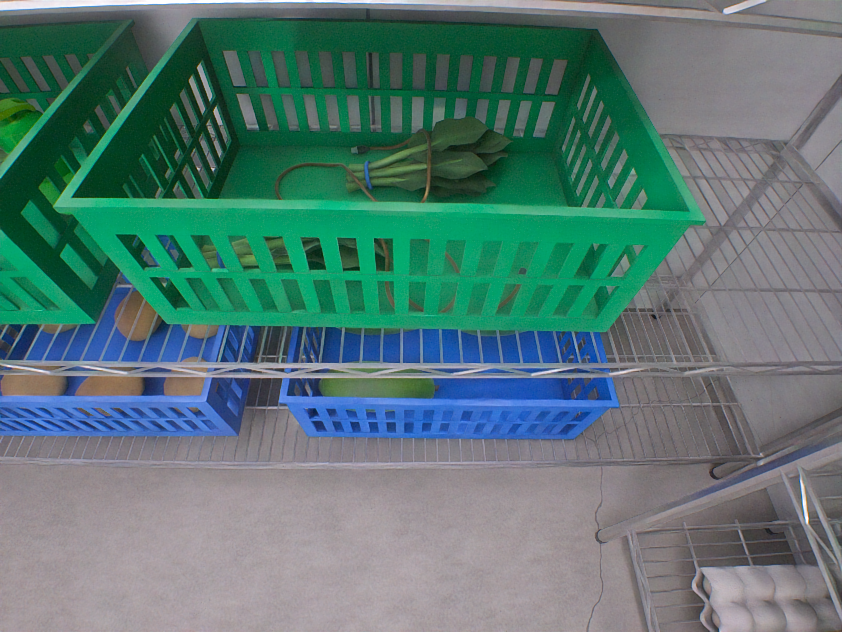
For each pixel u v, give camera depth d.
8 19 0.625
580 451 1.056
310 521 0.950
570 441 1.070
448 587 0.885
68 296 0.478
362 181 0.652
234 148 0.710
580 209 0.372
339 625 0.841
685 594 0.883
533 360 0.989
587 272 0.589
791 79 0.723
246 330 0.528
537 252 0.418
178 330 1.007
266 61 0.621
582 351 0.853
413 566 0.906
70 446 1.023
